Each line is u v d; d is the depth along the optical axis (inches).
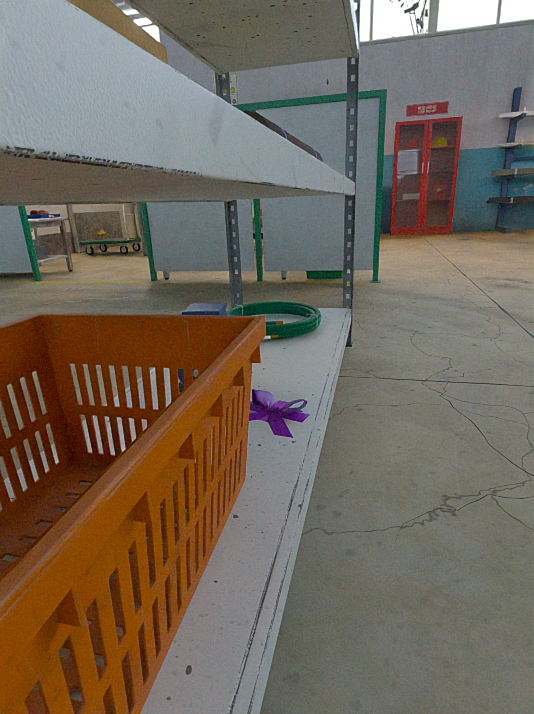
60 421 28.11
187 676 15.70
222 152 9.71
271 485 26.12
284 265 126.25
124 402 27.07
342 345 50.94
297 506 24.27
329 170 30.00
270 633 17.26
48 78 4.60
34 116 4.44
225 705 14.74
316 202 118.15
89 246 228.67
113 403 27.28
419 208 258.13
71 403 28.04
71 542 8.54
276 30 46.69
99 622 11.07
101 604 11.01
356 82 57.36
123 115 5.95
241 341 19.87
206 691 15.19
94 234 255.50
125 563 12.05
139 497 11.11
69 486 26.63
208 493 19.17
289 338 54.18
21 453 24.96
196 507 17.85
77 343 26.76
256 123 12.22
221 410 17.86
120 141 5.91
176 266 134.68
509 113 237.98
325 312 66.00
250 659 16.23
